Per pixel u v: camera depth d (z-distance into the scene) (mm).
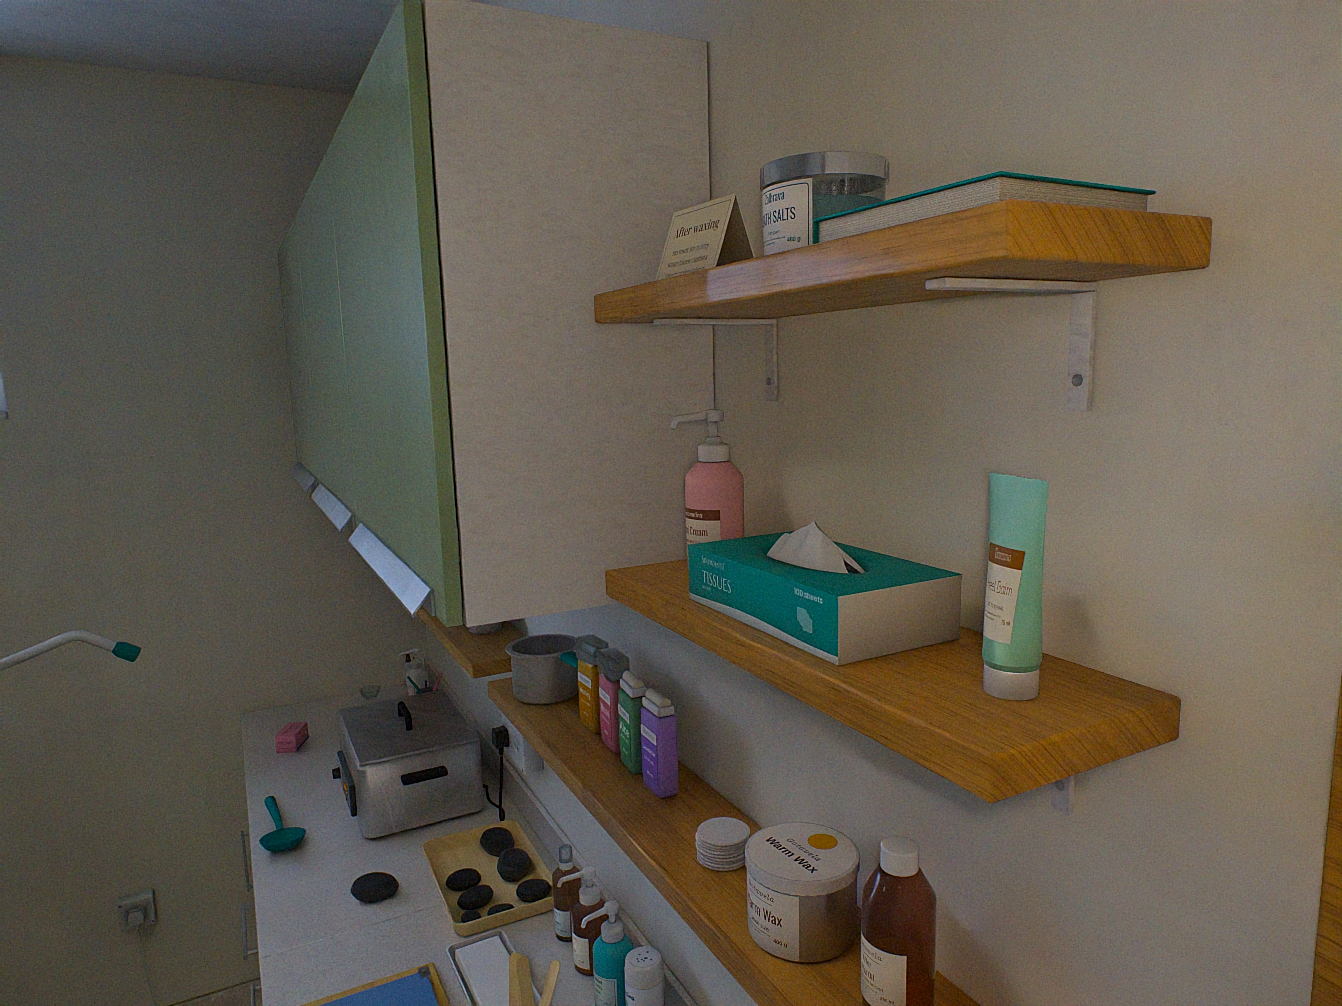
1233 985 522
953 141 650
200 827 2466
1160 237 466
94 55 2077
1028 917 658
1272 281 466
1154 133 515
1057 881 631
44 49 2032
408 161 833
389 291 982
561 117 872
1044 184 459
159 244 2248
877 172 626
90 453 2235
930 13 658
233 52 2082
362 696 2572
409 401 941
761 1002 743
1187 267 484
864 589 605
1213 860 525
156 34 1963
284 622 2502
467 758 1828
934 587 631
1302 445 460
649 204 927
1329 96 434
